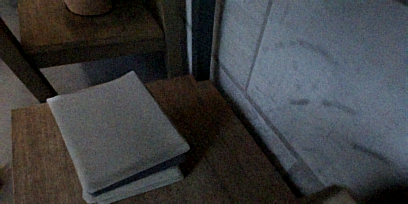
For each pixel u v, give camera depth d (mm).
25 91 673
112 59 813
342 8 211
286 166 394
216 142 399
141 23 558
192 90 474
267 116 391
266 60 338
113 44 528
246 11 338
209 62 461
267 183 363
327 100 264
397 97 196
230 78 466
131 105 294
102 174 223
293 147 356
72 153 243
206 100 461
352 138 252
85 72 755
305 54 269
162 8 502
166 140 267
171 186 339
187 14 543
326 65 248
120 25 541
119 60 815
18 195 304
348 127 251
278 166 419
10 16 896
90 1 523
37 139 359
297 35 269
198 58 440
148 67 811
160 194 330
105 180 226
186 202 327
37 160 338
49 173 328
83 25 521
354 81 226
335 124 266
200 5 354
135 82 318
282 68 313
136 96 303
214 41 467
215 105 455
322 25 235
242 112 471
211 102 459
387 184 234
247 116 457
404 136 202
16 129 365
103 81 739
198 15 367
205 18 376
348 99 239
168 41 574
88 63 784
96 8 540
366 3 191
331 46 235
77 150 245
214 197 337
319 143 301
